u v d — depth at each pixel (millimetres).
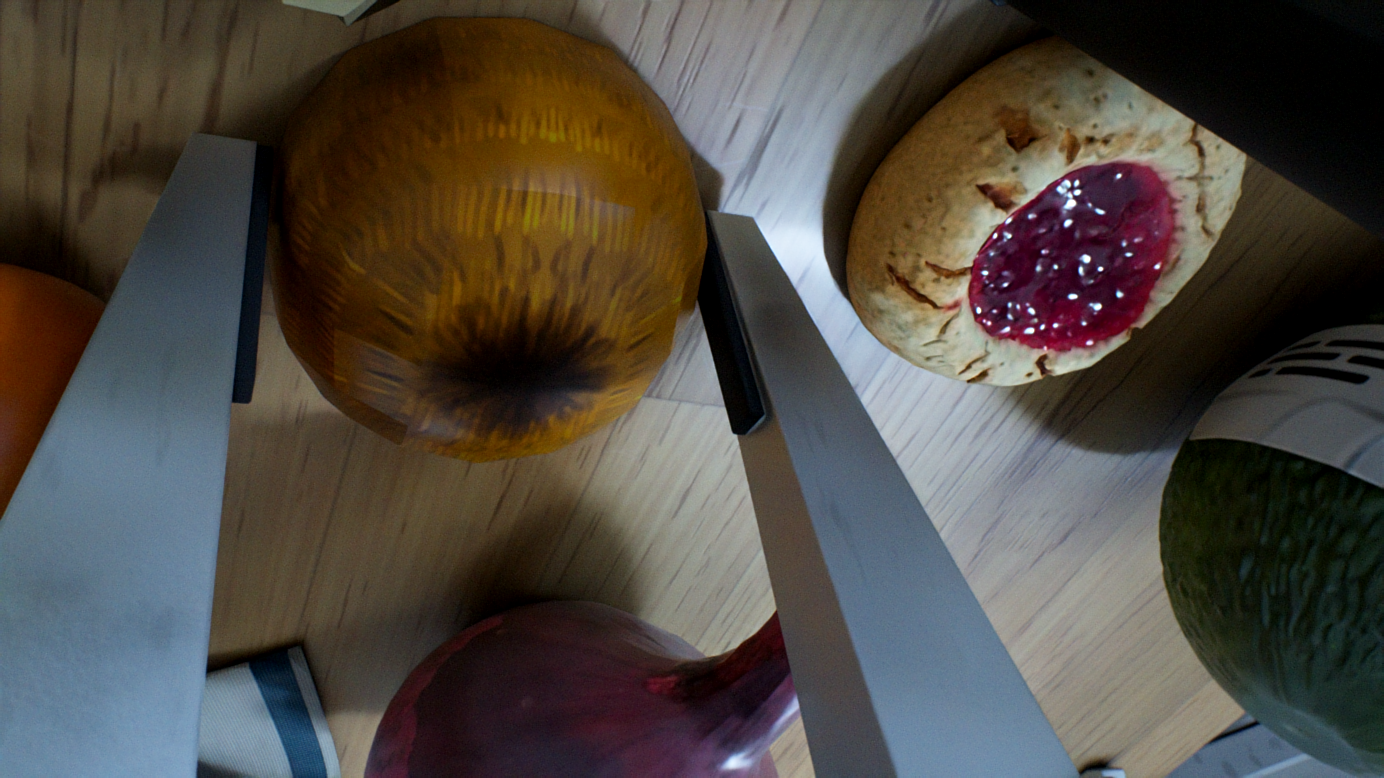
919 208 127
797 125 129
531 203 96
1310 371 153
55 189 114
